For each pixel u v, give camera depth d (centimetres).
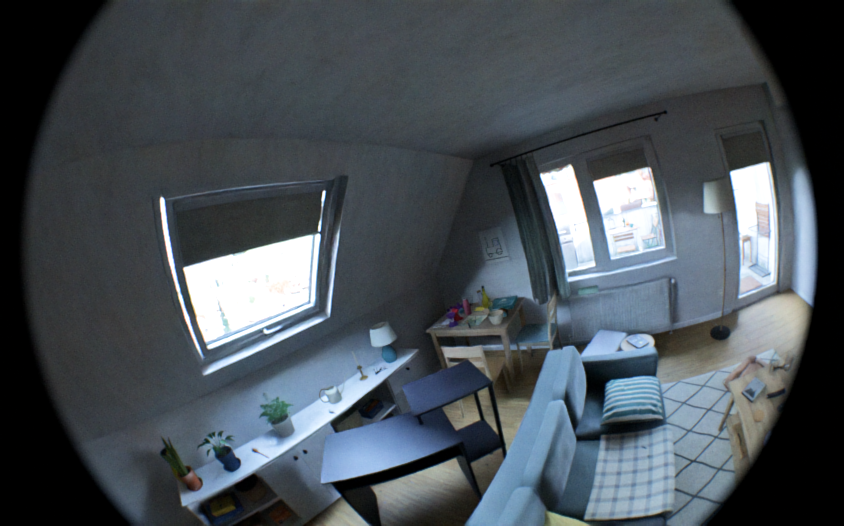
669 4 31.8
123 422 55.8
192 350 110.6
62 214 25.9
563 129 225.6
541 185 236.4
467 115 151.0
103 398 45.3
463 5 54.8
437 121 150.1
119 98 28.1
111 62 16.4
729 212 125.6
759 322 81.3
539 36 73.5
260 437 134.6
